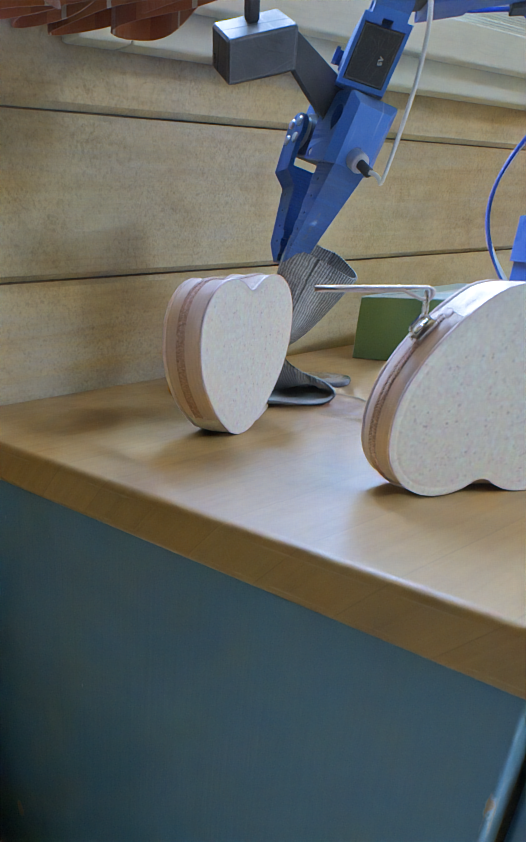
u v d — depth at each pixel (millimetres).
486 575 267
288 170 484
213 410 441
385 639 277
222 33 422
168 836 465
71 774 553
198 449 439
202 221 645
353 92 431
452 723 272
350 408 524
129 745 470
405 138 773
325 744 329
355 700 307
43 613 509
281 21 416
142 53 543
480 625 243
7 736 634
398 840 311
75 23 456
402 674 284
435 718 278
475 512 326
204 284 413
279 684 341
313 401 534
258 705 357
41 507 467
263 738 362
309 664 321
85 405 569
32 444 463
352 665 302
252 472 393
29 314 575
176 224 629
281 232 502
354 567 280
